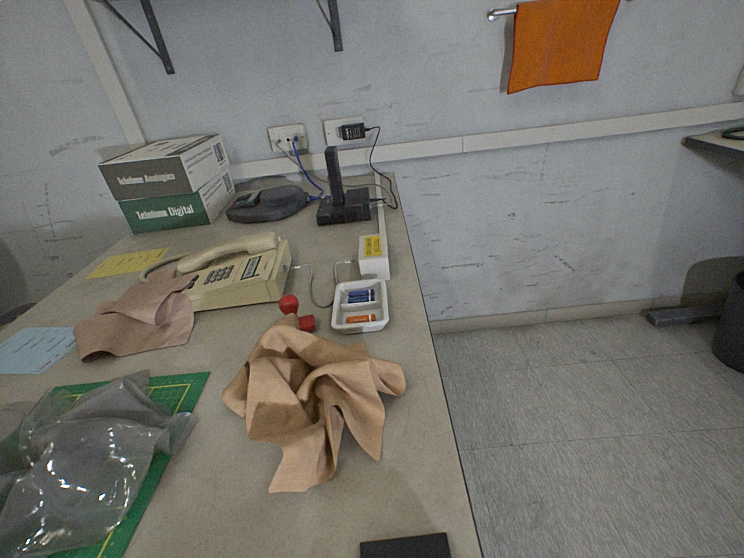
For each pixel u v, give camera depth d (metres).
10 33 1.008
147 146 1.036
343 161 1.184
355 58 1.050
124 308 0.577
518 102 1.119
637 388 1.238
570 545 0.887
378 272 0.632
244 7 0.984
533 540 0.903
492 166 1.221
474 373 1.376
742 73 1.082
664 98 1.121
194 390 0.466
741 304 1.171
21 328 0.643
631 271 1.449
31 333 0.625
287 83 1.081
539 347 1.450
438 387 0.431
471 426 1.189
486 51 1.047
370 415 0.402
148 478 0.370
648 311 1.546
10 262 1.377
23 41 1.018
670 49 1.054
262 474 0.363
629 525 0.909
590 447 1.084
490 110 1.130
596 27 0.963
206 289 0.607
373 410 0.406
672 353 1.348
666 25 1.024
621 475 1.009
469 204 1.290
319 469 0.355
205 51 1.034
